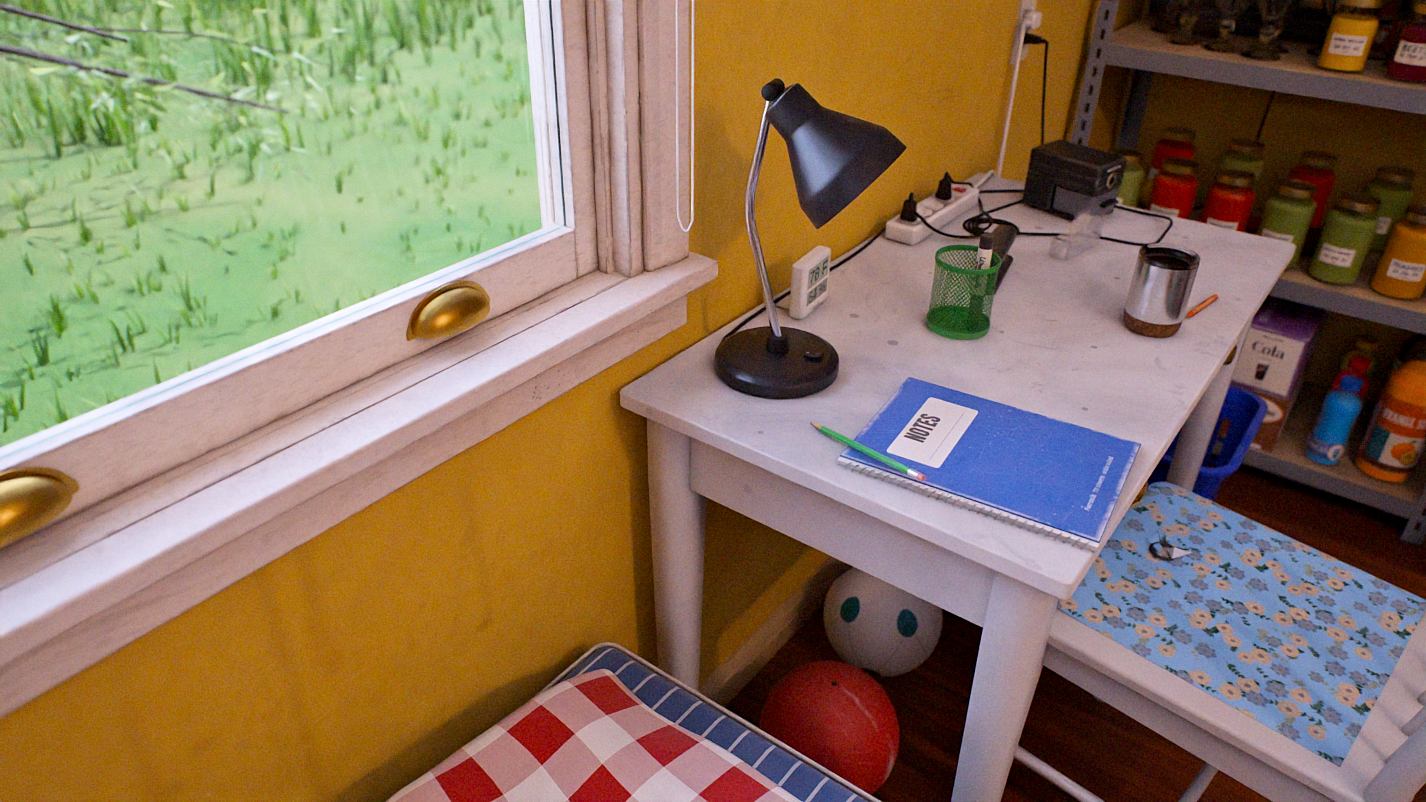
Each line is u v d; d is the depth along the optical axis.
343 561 0.927
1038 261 1.498
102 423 0.750
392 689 1.040
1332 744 1.108
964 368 1.217
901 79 1.511
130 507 0.762
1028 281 1.436
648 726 1.057
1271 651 1.227
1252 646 1.233
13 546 0.721
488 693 1.177
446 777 0.957
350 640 0.968
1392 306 1.963
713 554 1.525
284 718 0.932
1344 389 2.121
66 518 0.746
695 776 0.992
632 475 1.273
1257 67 1.932
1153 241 1.574
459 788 0.950
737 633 1.692
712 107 1.154
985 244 1.227
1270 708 1.150
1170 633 1.250
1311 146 2.311
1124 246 1.554
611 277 1.132
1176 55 2.009
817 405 1.138
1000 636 0.994
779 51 1.227
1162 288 1.254
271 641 0.890
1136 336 1.297
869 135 1.007
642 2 0.993
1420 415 2.050
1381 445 2.119
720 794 0.974
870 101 1.455
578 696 1.071
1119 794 1.582
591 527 1.237
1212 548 1.393
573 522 1.202
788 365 1.163
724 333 1.283
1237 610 1.288
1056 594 0.902
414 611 1.028
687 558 1.273
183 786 0.864
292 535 0.853
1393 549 2.112
